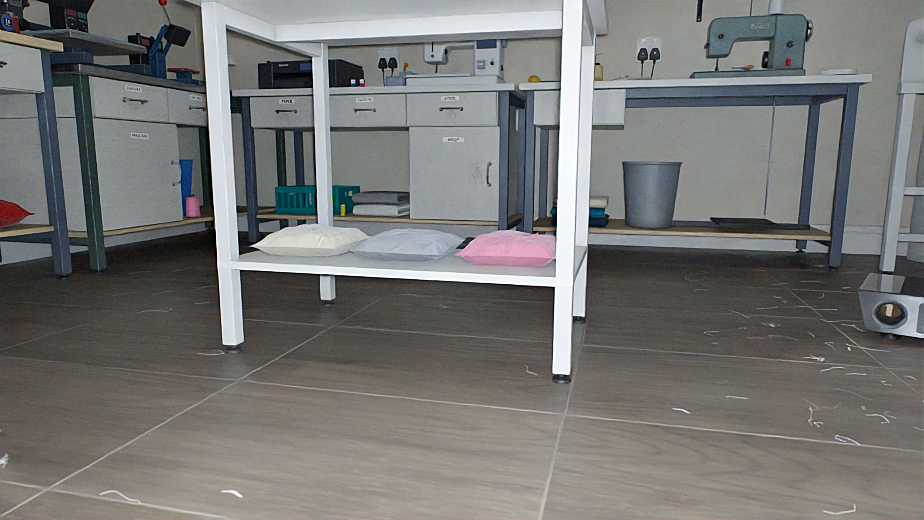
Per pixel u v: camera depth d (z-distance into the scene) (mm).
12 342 1516
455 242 1492
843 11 2899
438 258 1415
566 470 905
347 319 1749
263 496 831
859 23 2891
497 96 2797
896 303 1539
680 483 870
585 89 1612
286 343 1519
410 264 1367
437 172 2923
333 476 885
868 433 1033
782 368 1355
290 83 3131
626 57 3164
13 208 2185
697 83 2549
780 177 3078
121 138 2485
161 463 920
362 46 3495
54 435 1011
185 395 1184
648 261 2775
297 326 1673
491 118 2800
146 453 951
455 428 1044
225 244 1394
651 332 1632
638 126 3203
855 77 2408
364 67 3512
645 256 2918
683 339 1570
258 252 1530
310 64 3118
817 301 2002
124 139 2500
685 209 3212
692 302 1979
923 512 801
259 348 1478
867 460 940
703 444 990
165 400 1159
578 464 923
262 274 2420
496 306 1912
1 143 2473
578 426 1055
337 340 1546
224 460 930
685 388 1233
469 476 887
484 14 1411
